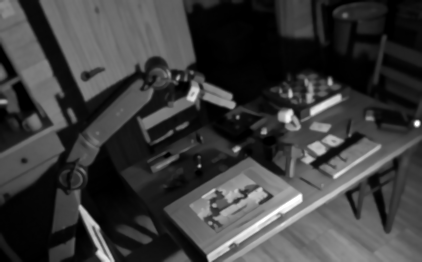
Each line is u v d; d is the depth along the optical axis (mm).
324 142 1755
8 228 2466
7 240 2515
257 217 1484
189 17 3916
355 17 2646
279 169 1703
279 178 1595
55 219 1533
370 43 2692
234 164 1793
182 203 1628
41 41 2259
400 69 3304
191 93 1206
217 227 1497
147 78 1172
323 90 1923
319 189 1573
